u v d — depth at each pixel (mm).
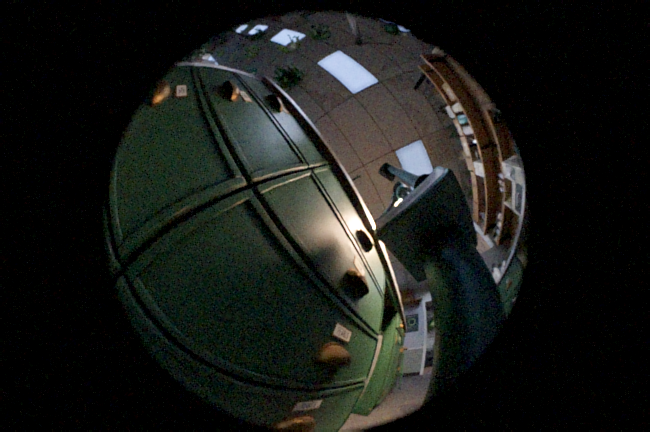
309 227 187
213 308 57
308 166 258
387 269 527
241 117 138
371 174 1938
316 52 783
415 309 2193
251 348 60
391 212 314
